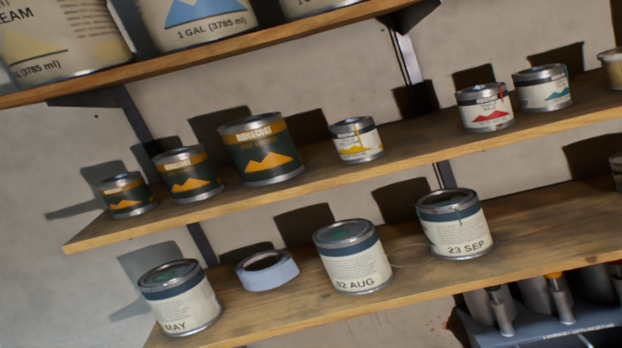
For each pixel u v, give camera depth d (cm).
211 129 106.4
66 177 108.8
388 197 112.9
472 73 104.4
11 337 120.9
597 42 103.4
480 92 75.4
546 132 73.7
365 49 102.0
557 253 83.7
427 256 93.5
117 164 108.2
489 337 108.3
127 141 106.6
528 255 85.2
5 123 104.6
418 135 87.6
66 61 72.4
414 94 104.8
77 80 69.1
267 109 105.3
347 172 75.7
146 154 107.7
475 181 112.3
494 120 76.8
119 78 69.2
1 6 69.9
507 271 81.9
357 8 67.2
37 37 71.1
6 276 115.9
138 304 119.5
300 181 77.7
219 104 104.7
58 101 76.1
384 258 87.2
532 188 113.3
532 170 111.9
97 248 114.5
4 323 119.7
